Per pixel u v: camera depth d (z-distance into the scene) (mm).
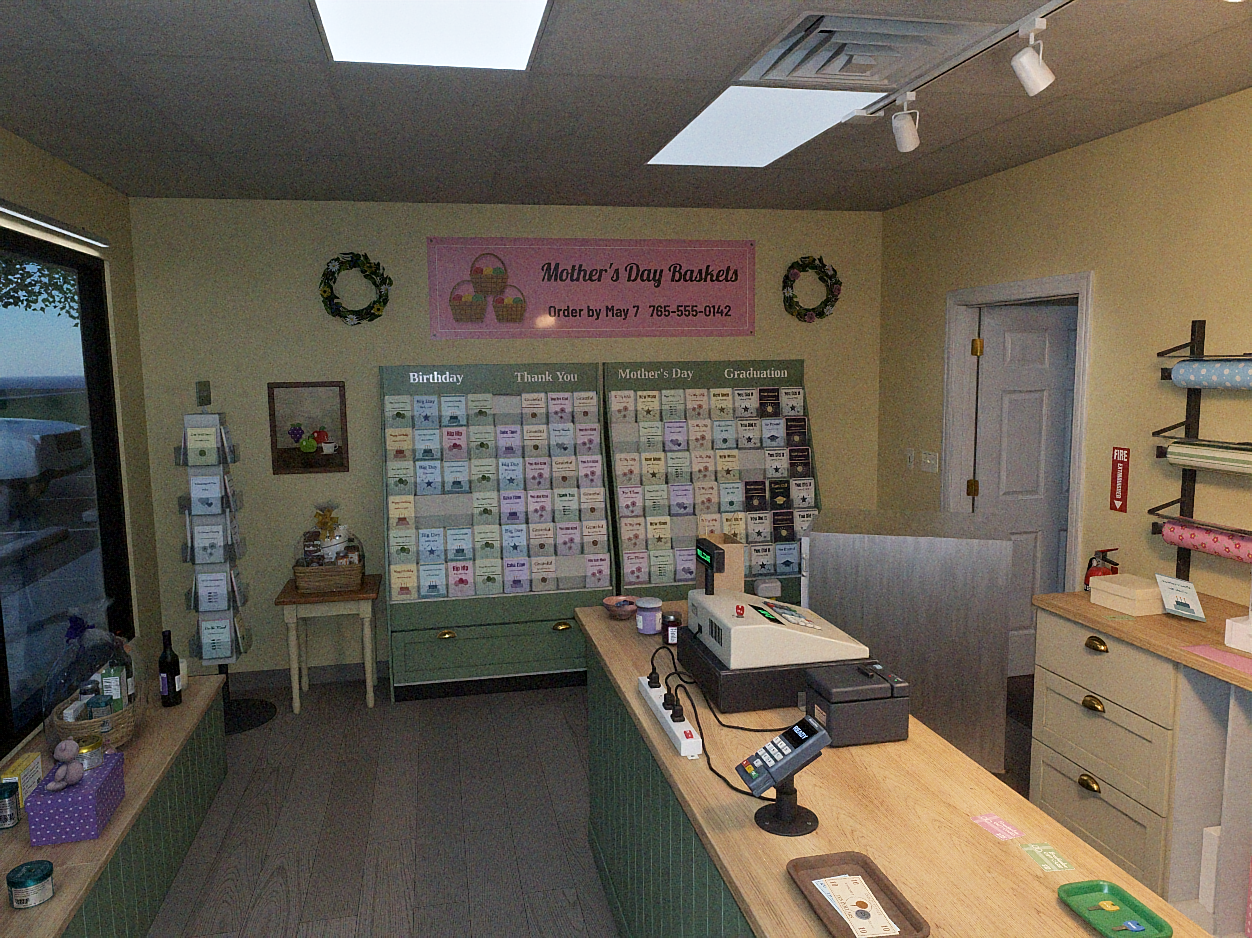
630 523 5013
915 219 5088
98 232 4180
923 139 3672
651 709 2254
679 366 5248
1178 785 2723
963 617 3557
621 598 3130
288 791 3812
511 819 3551
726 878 1553
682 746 1980
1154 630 2834
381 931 2861
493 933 2843
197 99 2967
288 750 4219
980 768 1905
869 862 1518
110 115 3140
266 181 4306
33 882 2253
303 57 2580
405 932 2855
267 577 4984
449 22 2328
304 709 4719
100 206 4219
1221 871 2583
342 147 3651
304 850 3346
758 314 5371
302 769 4018
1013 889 1472
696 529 5106
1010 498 4877
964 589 3543
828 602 3710
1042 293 4044
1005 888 1475
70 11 2221
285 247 4802
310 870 3213
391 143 3597
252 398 4859
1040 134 3612
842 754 1982
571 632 4905
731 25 2381
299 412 4904
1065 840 1618
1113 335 3650
